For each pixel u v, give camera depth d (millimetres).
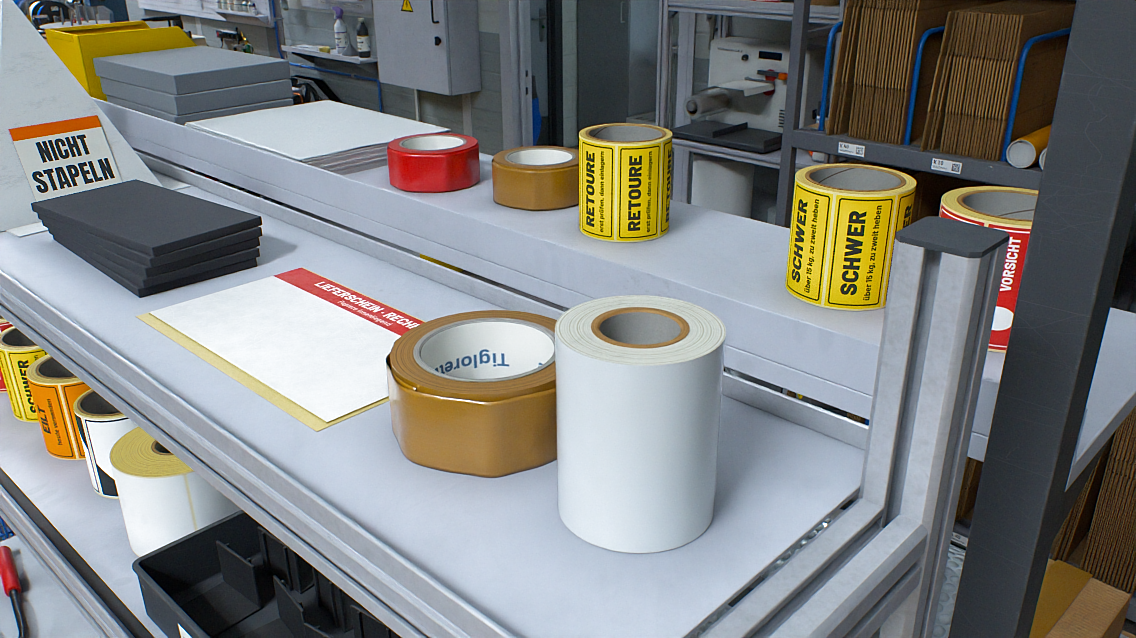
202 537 890
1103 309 524
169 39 1679
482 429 489
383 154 1256
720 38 3750
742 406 571
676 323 444
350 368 617
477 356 577
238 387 597
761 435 540
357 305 715
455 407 488
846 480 497
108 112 1479
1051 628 1253
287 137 1283
